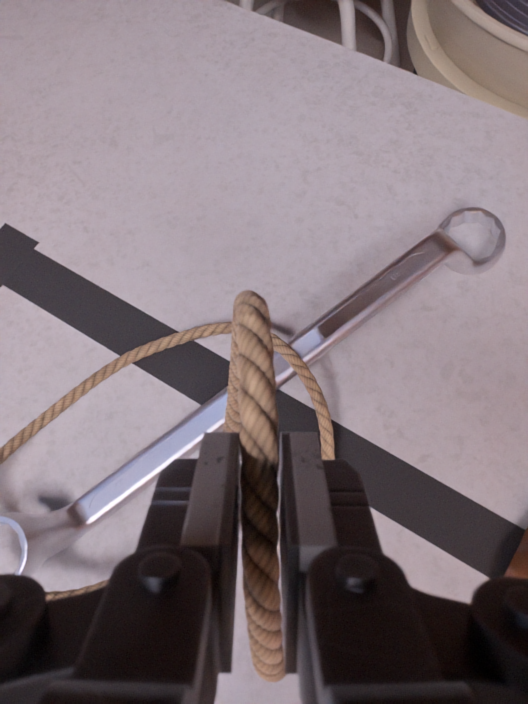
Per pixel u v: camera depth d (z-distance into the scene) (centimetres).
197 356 37.0
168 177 42.5
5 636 6.3
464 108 43.5
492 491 33.0
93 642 6.2
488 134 42.5
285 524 8.8
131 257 40.1
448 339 36.6
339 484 10.2
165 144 43.7
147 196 42.0
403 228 39.8
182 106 45.0
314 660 6.4
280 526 10.9
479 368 35.8
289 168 42.2
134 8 49.6
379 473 33.7
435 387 35.5
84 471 34.7
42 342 38.0
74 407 36.2
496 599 6.9
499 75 78.5
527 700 6.3
